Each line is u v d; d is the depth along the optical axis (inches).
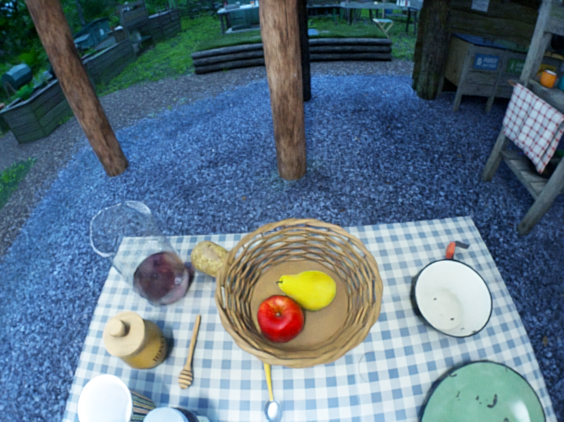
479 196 61.68
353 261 18.10
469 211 59.09
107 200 77.06
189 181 77.53
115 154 81.08
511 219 54.94
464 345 14.47
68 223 70.69
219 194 71.98
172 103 122.98
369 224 60.40
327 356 12.89
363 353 15.48
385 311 17.34
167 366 15.81
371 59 144.12
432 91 100.15
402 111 96.81
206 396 14.35
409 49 164.27
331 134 87.80
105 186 81.03
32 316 48.00
